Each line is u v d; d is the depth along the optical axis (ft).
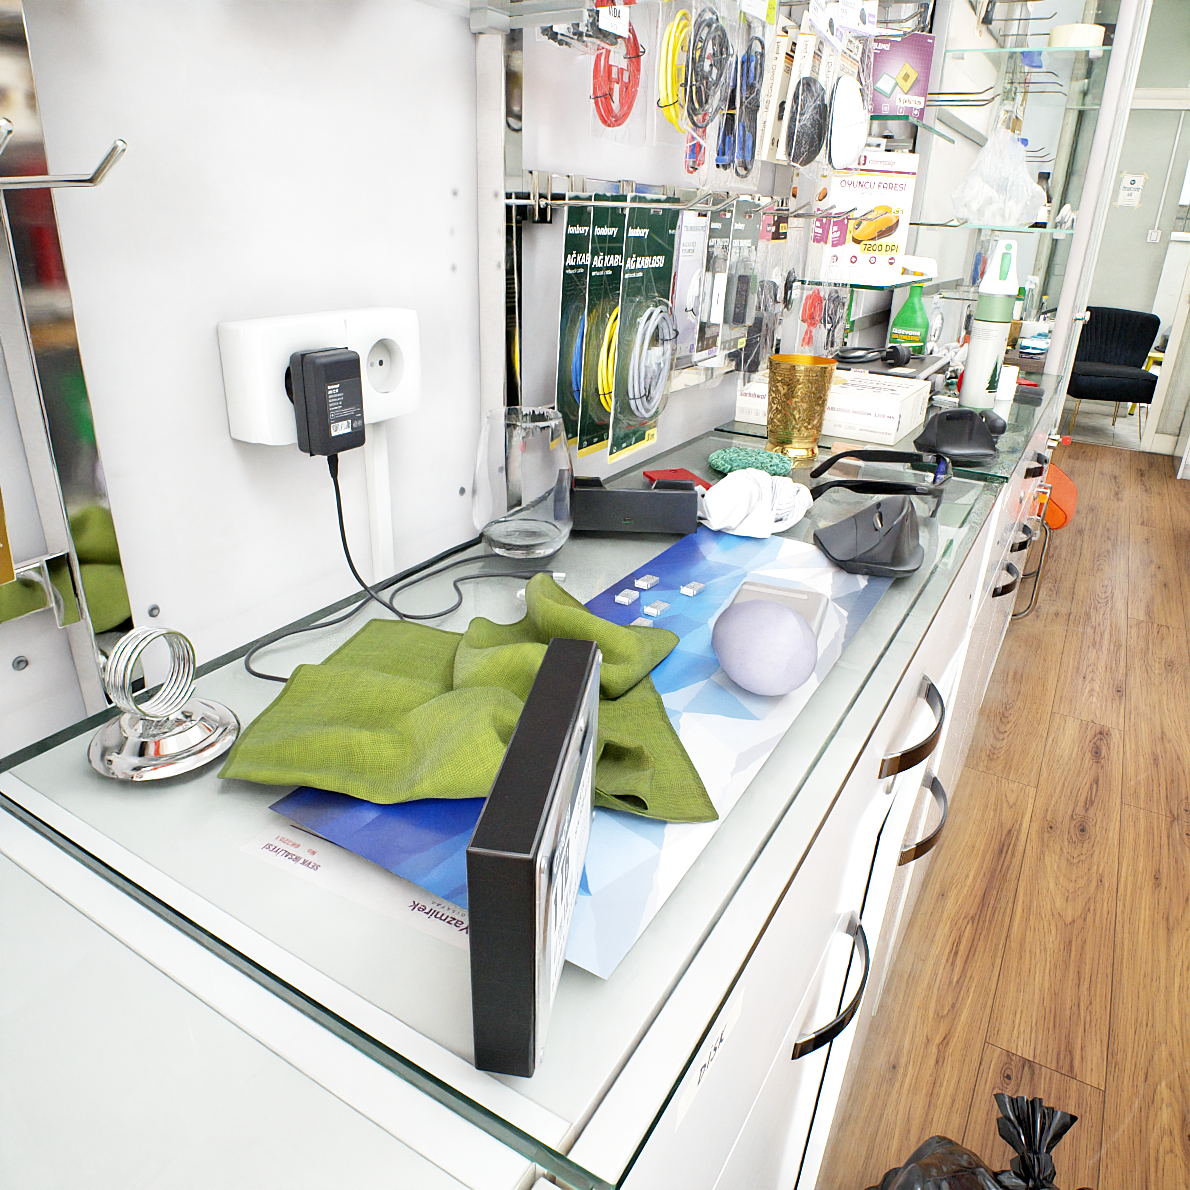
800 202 4.714
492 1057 0.972
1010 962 5.259
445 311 2.451
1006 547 4.724
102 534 1.620
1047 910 5.674
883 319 6.701
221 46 1.679
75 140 1.490
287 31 1.797
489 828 0.881
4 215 1.340
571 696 1.127
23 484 1.562
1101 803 6.765
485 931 0.892
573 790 1.045
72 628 1.676
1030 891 5.840
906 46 4.235
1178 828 6.486
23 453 1.549
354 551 2.366
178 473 1.840
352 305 2.148
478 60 2.294
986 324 4.372
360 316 2.000
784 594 2.193
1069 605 10.373
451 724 1.479
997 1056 4.641
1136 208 19.755
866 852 2.293
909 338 6.255
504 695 1.507
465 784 1.408
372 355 2.128
